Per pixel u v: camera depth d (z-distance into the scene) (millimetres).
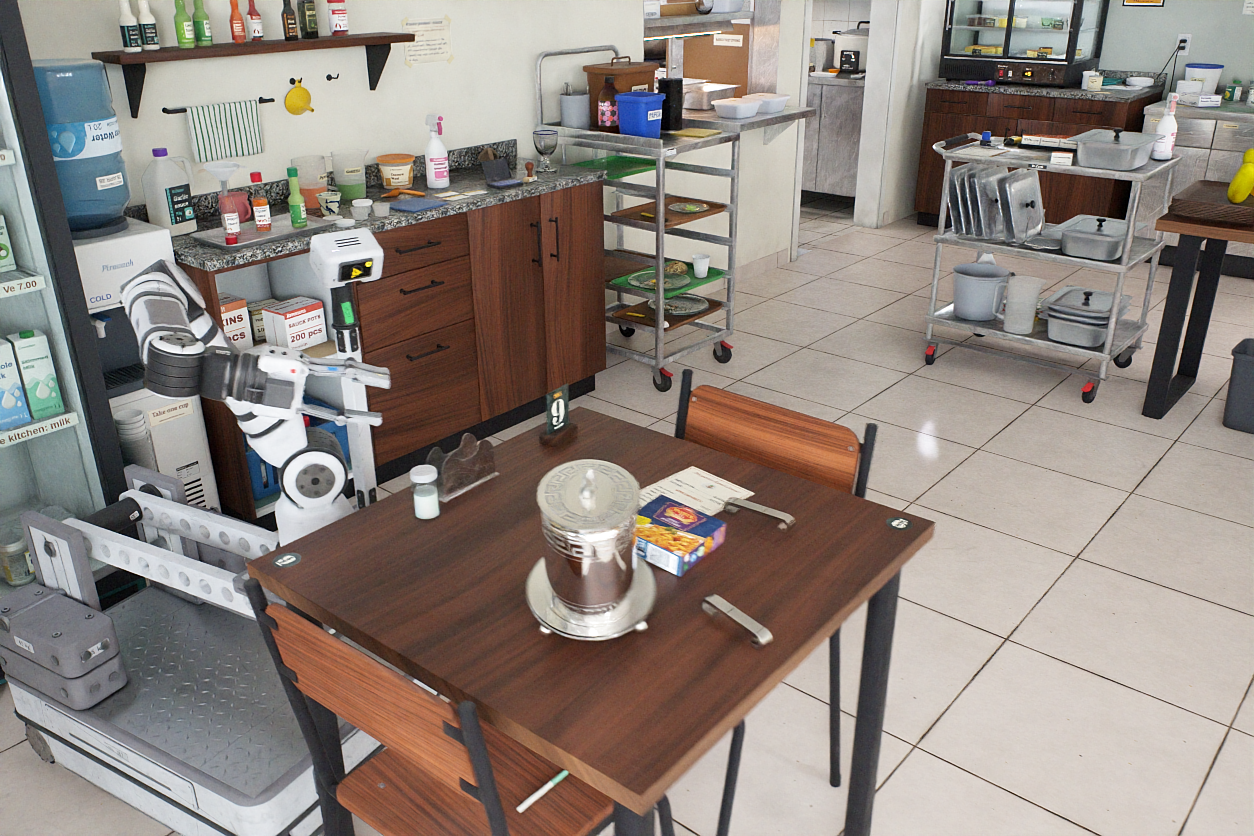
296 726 2038
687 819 2125
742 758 2285
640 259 4051
